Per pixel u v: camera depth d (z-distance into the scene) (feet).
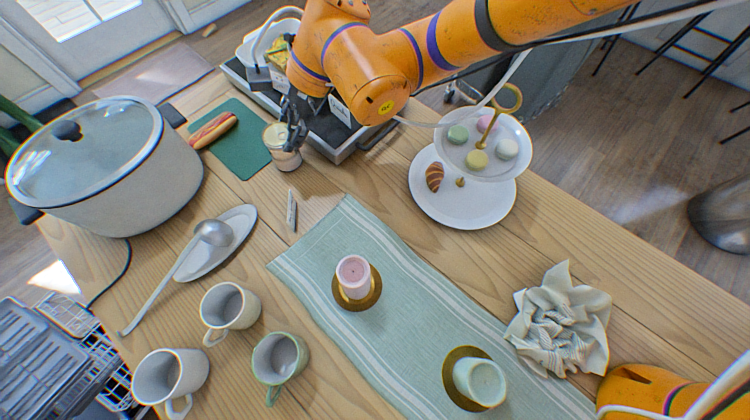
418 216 2.284
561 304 1.759
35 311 3.148
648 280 2.051
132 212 1.976
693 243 4.734
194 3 6.990
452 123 1.641
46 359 2.676
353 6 1.441
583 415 1.703
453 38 1.226
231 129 2.676
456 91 6.298
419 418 1.702
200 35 7.223
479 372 1.555
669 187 5.200
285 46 2.716
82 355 2.704
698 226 4.777
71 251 2.179
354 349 1.866
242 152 2.559
